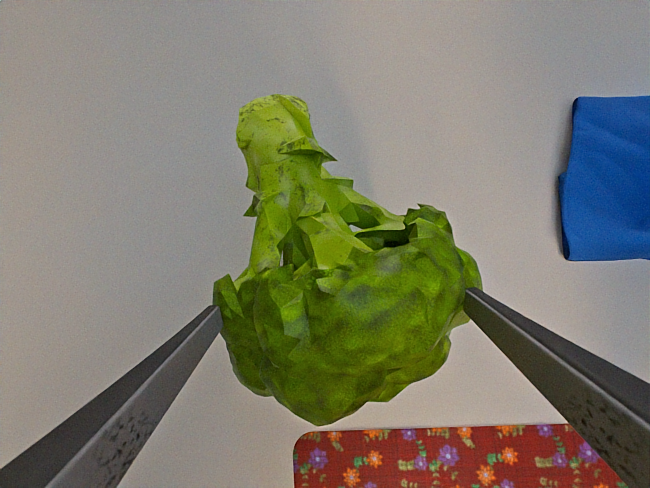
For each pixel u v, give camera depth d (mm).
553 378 58
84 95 308
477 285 106
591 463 213
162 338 261
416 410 231
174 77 300
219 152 282
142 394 60
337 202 145
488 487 218
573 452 215
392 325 70
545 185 247
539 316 233
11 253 288
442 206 253
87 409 55
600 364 53
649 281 229
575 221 230
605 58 258
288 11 298
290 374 87
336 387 87
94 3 325
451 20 279
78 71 313
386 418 233
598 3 267
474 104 264
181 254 271
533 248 241
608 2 266
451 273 79
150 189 284
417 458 225
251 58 294
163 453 246
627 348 223
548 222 243
